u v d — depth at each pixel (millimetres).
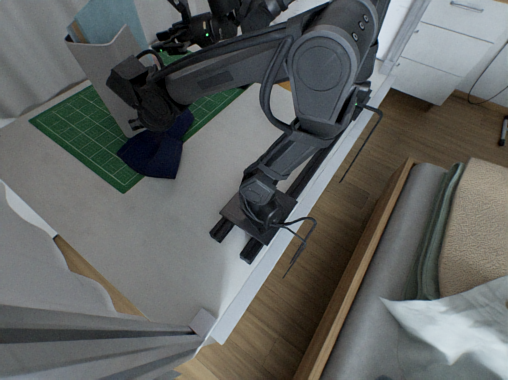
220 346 1087
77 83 969
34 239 484
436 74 1689
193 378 1025
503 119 1942
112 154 698
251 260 524
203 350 1077
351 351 699
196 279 528
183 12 584
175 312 493
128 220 595
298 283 1238
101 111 790
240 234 585
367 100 807
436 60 1634
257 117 800
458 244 725
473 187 827
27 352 94
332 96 224
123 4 579
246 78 277
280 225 545
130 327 208
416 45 1639
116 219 596
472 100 2027
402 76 1820
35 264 348
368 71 672
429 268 713
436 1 1436
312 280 1248
